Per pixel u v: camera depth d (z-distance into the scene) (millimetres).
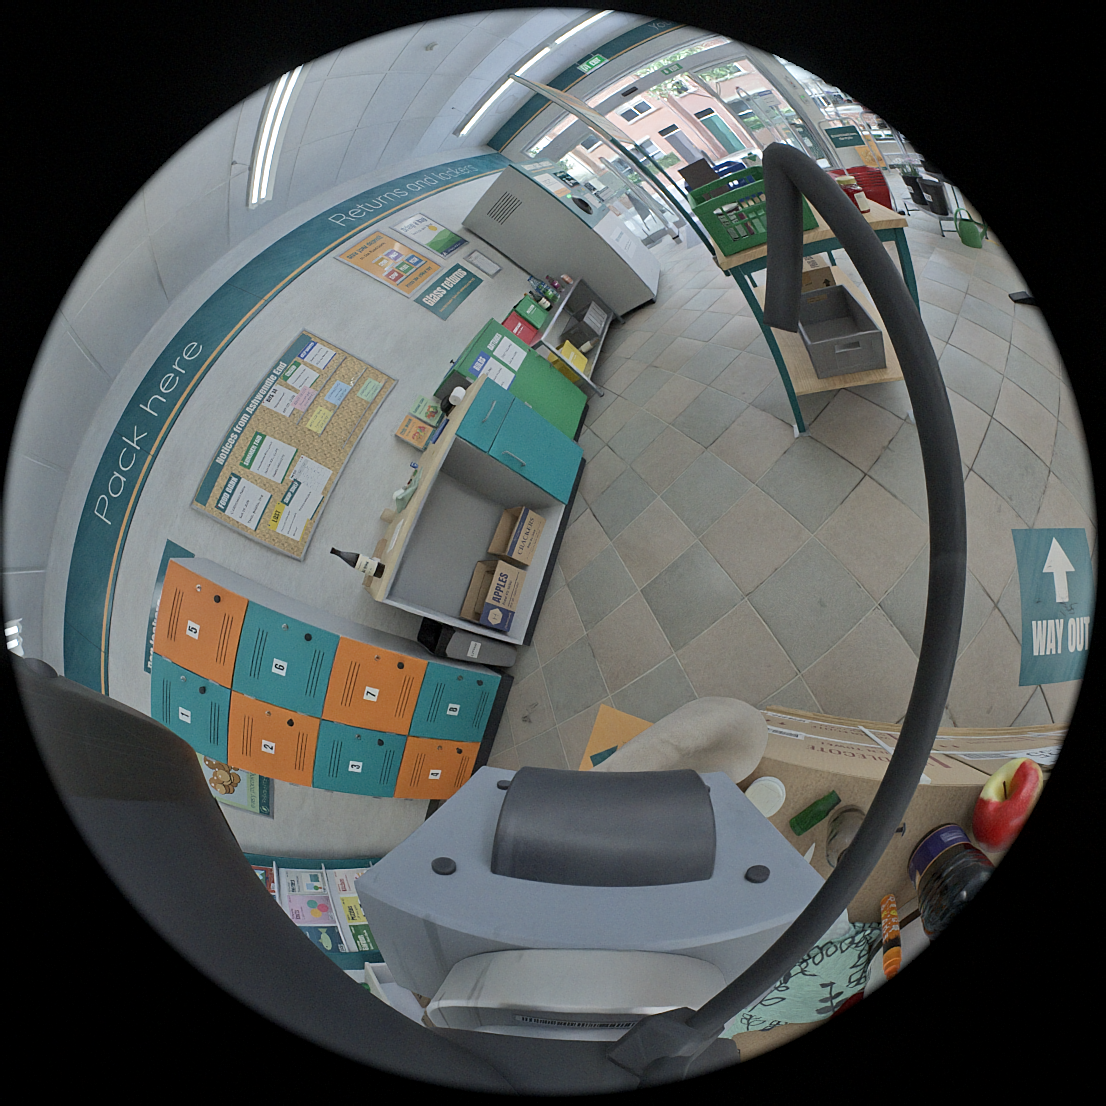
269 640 862
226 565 1020
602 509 1687
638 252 2050
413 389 1687
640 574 1331
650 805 56
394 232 1391
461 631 1523
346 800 1281
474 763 1476
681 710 221
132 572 584
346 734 1022
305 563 1320
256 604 838
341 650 1057
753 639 860
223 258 579
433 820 66
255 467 1104
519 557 1750
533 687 1529
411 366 1664
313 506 1333
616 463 1751
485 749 1527
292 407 1206
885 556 583
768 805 171
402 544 1202
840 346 656
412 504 1246
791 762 192
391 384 1577
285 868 738
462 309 1861
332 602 1411
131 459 531
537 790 65
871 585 602
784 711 593
